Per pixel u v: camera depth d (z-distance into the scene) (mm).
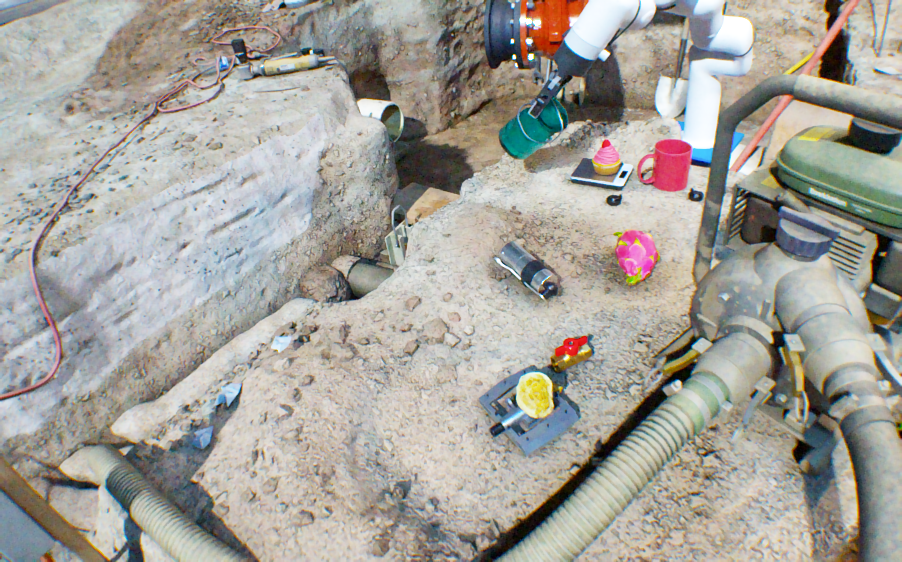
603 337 865
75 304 1337
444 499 667
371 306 984
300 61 2228
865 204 575
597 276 991
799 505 583
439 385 829
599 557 581
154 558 649
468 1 3765
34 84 3026
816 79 558
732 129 674
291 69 2243
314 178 1869
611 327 880
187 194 1557
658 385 770
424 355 867
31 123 2122
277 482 649
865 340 462
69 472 1299
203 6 3225
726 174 713
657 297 923
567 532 481
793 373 479
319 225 1905
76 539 581
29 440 1274
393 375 834
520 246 1015
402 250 2038
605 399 764
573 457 694
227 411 814
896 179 550
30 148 1918
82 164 1751
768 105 3318
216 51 2787
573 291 966
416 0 3474
